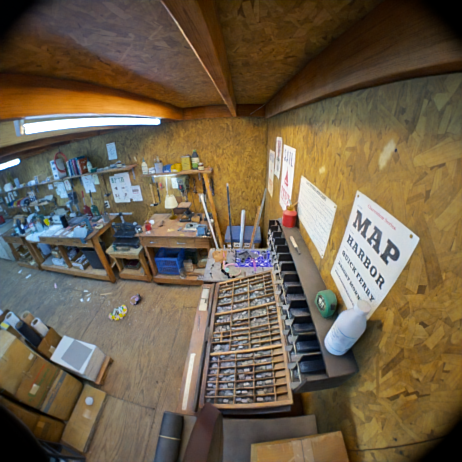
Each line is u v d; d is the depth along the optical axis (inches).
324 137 23.29
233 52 19.56
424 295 8.00
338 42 12.57
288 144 43.54
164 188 91.82
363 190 15.57
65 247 100.50
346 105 16.39
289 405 21.18
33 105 12.92
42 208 101.50
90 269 96.61
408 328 8.80
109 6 6.91
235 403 23.83
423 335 7.35
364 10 7.17
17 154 47.32
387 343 10.53
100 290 92.12
